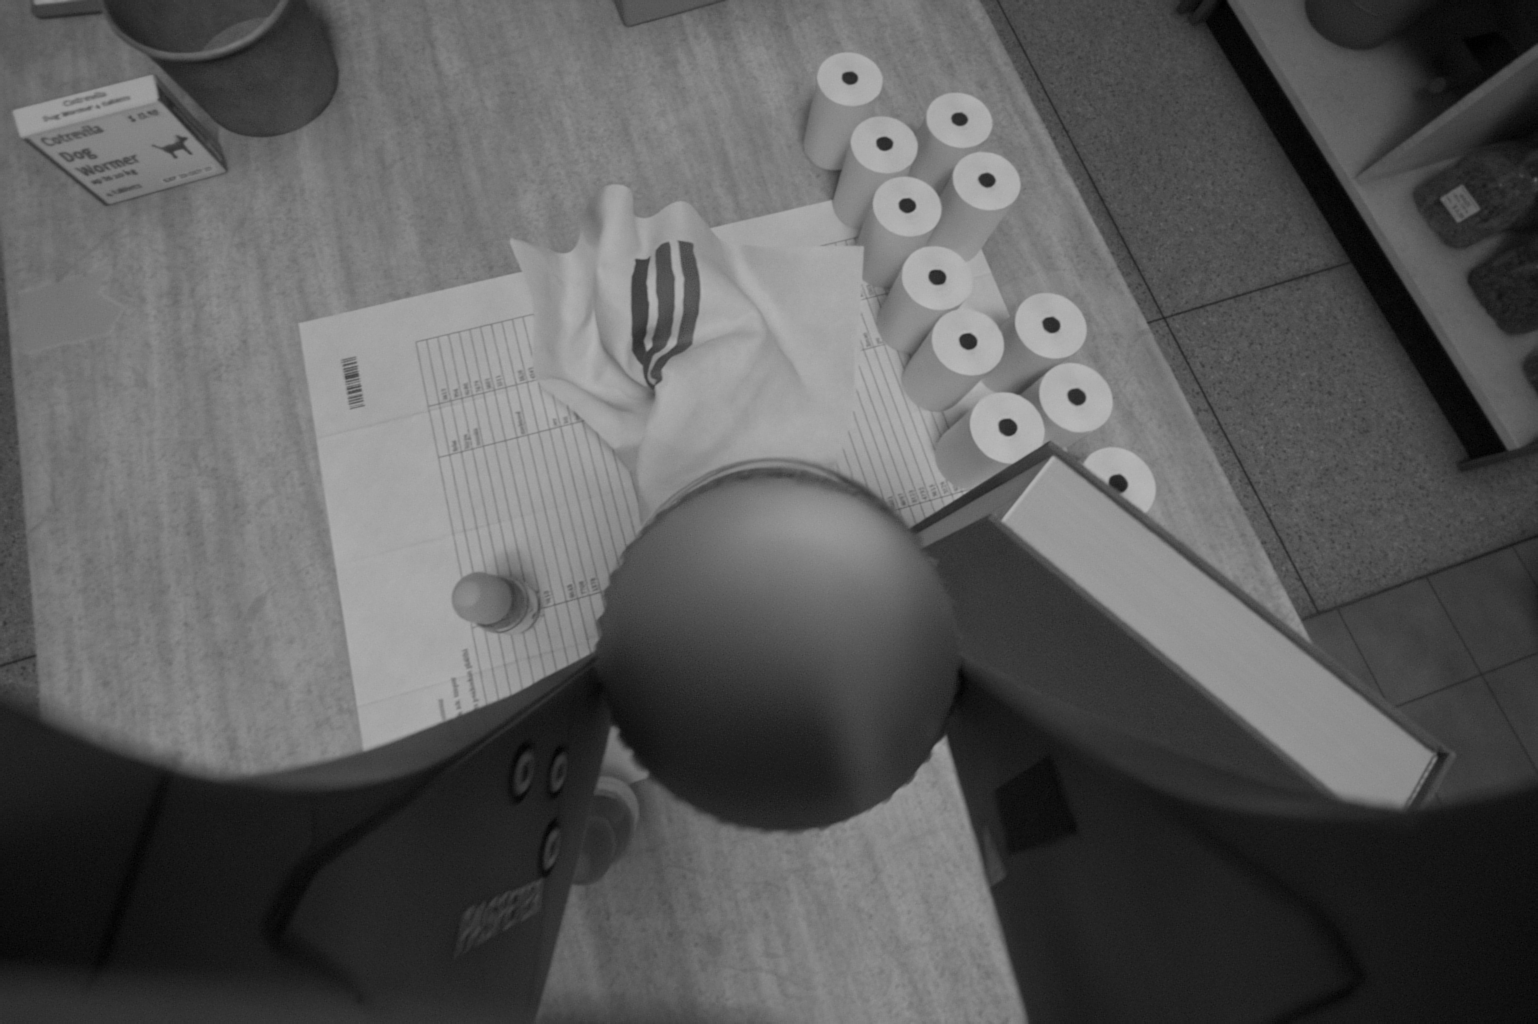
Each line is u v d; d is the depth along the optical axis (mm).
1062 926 86
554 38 500
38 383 424
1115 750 79
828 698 120
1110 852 73
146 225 453
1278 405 1384
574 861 118
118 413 421
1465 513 1339
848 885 368
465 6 505
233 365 431
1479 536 1328
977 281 460
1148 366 449
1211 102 1566
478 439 423
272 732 379
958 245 443
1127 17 1621
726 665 121
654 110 487
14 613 1216
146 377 427
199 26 471
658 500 375
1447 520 1334
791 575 120
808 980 356
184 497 409
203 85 426
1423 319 1374
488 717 93
